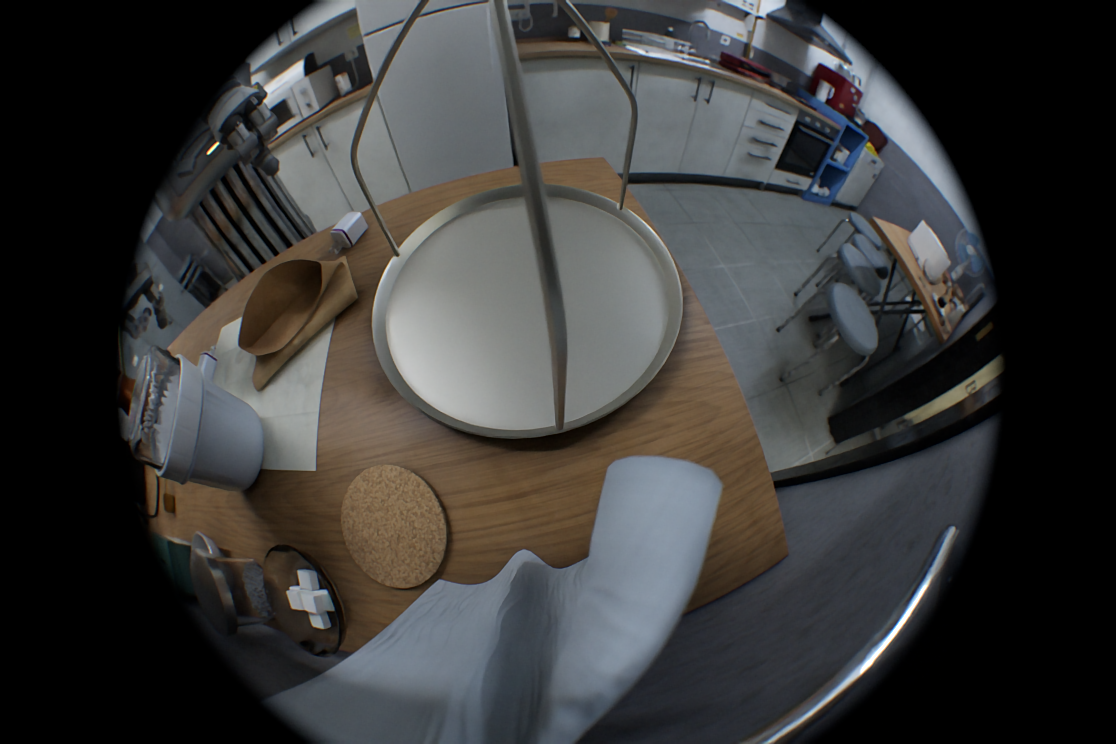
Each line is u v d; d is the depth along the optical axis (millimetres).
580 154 1412
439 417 196
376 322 228
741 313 1307
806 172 1562
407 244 265
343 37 539
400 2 348
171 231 642
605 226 284
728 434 206
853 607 65
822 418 1095
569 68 912
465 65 765
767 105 1058
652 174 1677
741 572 165
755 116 1158
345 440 202
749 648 89
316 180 1098
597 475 197
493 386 218
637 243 275
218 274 1403
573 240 275
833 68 770
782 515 279
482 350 229
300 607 121
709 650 105
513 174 330
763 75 973
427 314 243
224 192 288
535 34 977
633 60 884
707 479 66
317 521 174
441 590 149
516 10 782
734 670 77
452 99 908
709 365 228
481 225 285
